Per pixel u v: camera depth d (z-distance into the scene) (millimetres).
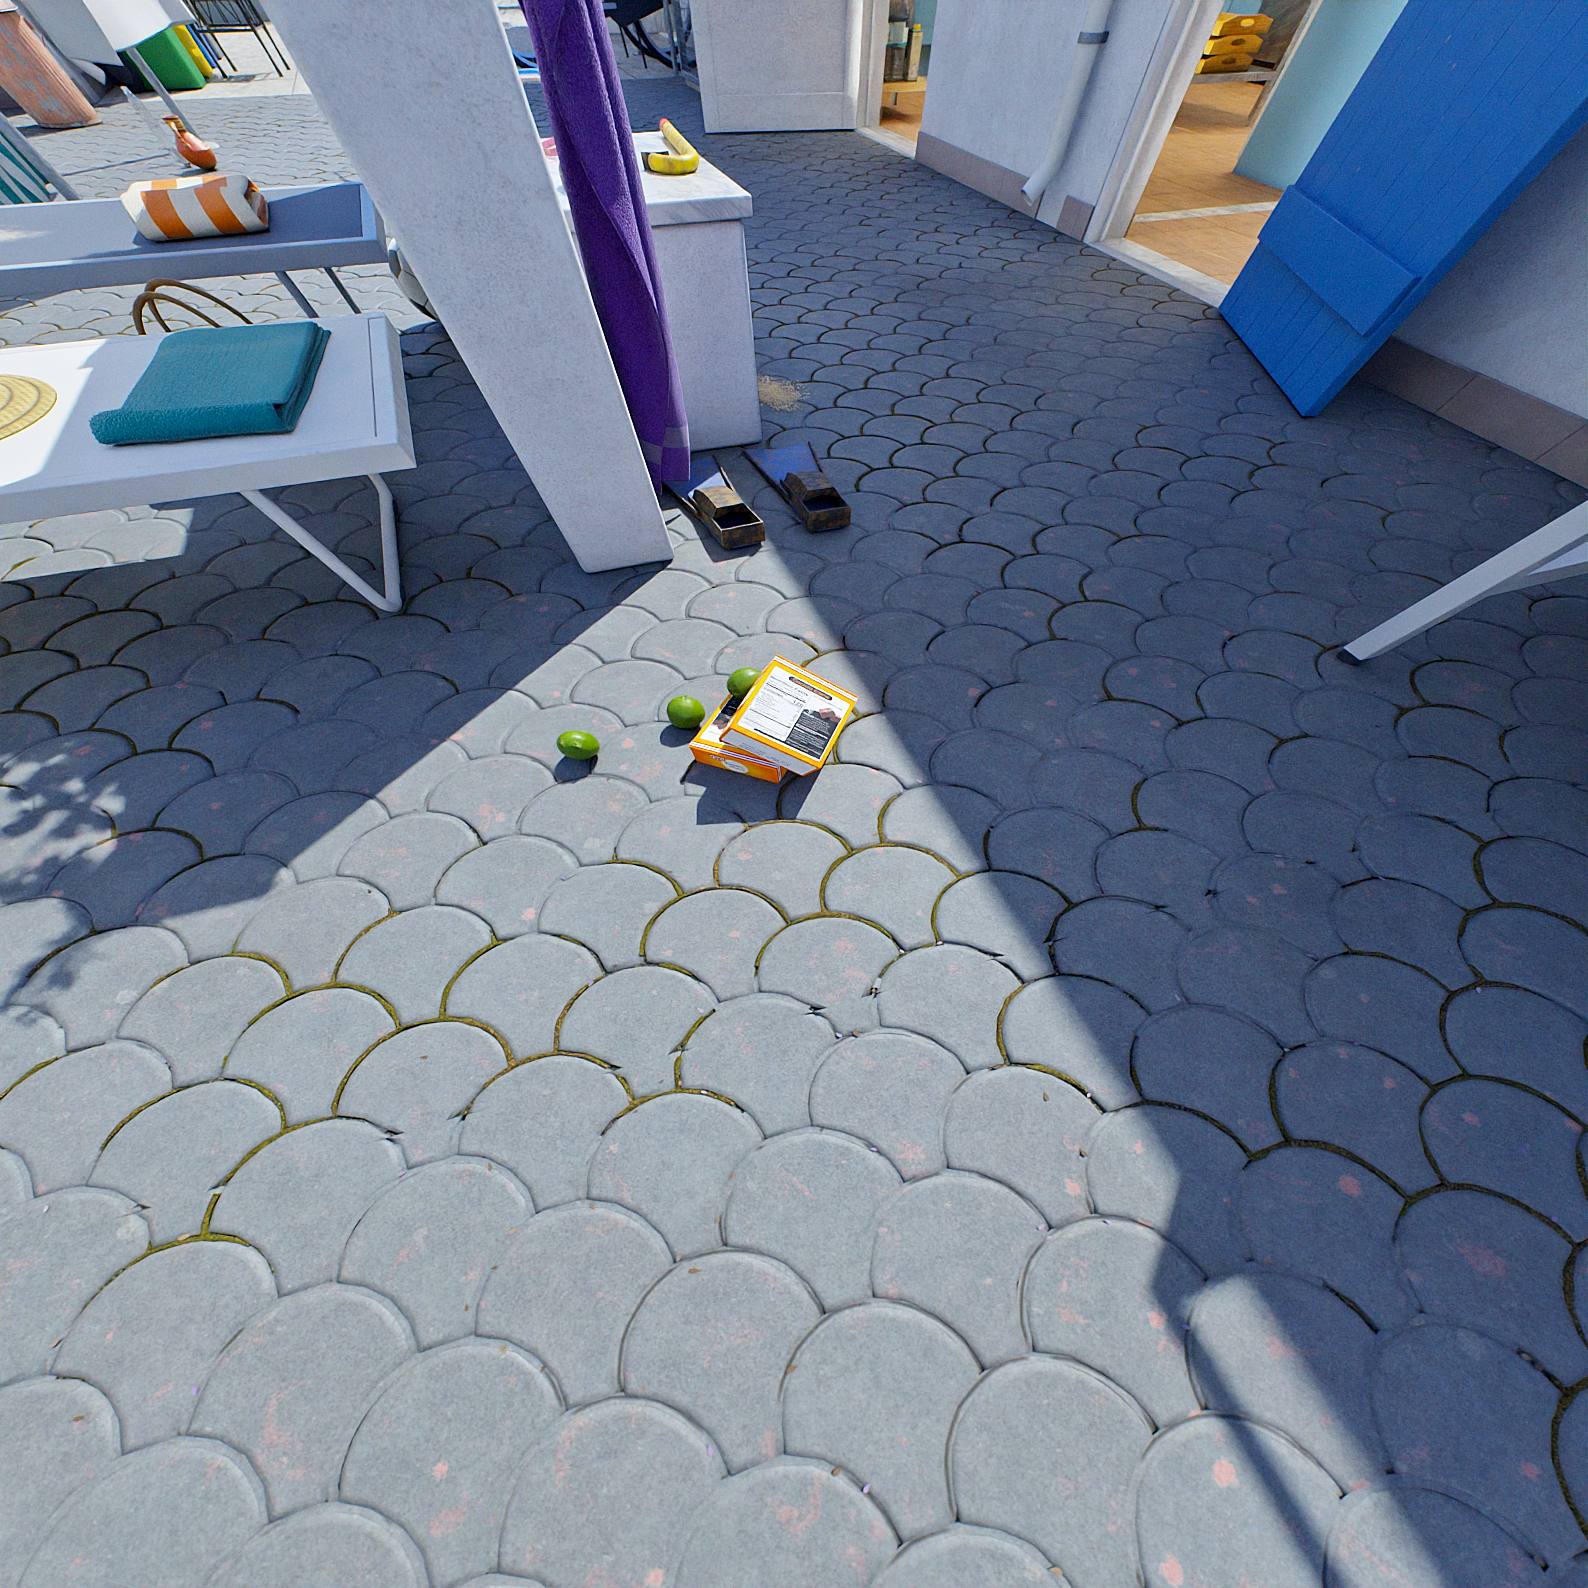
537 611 999
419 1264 527
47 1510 447
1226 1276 525
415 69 472
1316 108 2193
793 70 2708
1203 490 1203
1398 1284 522
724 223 907
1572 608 1009
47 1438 468
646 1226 544
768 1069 615
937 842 761
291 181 2414
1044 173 1970
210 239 1097
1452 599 777
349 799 794
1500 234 1184
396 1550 437
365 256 1119
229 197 1074
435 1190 557
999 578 1049
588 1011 646
